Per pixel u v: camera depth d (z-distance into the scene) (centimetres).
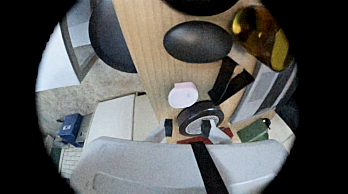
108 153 8.2
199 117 23.3
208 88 22.5
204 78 20.3
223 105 28.1
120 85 105.2
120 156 8.1
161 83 19.6
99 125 88.1
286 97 27.6
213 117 24.7
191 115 23.2
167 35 11.9
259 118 41.9
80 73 30.2
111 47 33.4
